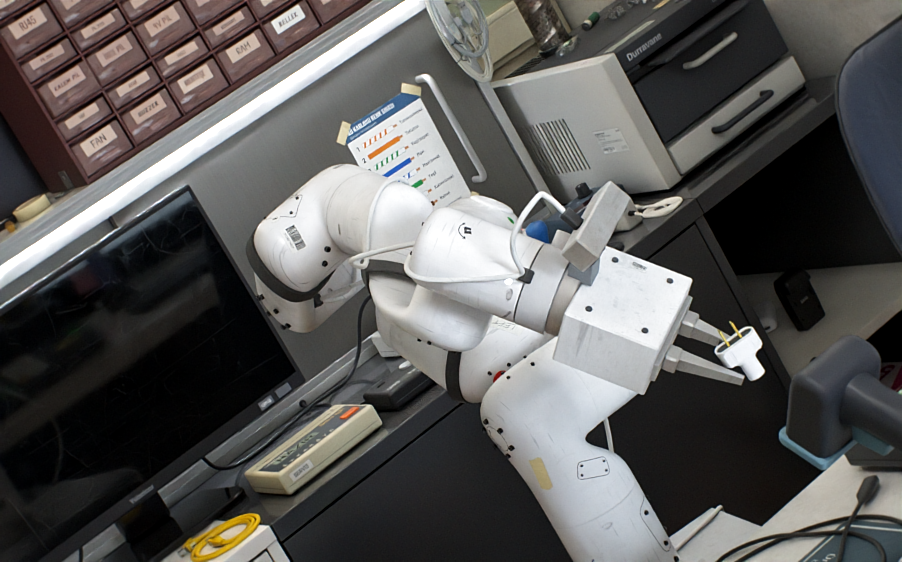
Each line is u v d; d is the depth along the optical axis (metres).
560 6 4.004
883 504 1.992
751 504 3.316
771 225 3.828
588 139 3.465
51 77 3.335
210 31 3.471
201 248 3.138
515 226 1.891
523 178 3.563
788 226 3.794
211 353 3.139
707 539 2.428
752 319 3.331
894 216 2.553
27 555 2.994
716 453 3.288
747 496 3.313
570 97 3.437
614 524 2.211
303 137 3.372
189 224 3.131
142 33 3.415
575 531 2.219
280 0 3.448
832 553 1.956
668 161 3.377
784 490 3.347
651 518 2.239
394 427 3.027
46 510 3.010
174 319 3.113
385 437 3.013
